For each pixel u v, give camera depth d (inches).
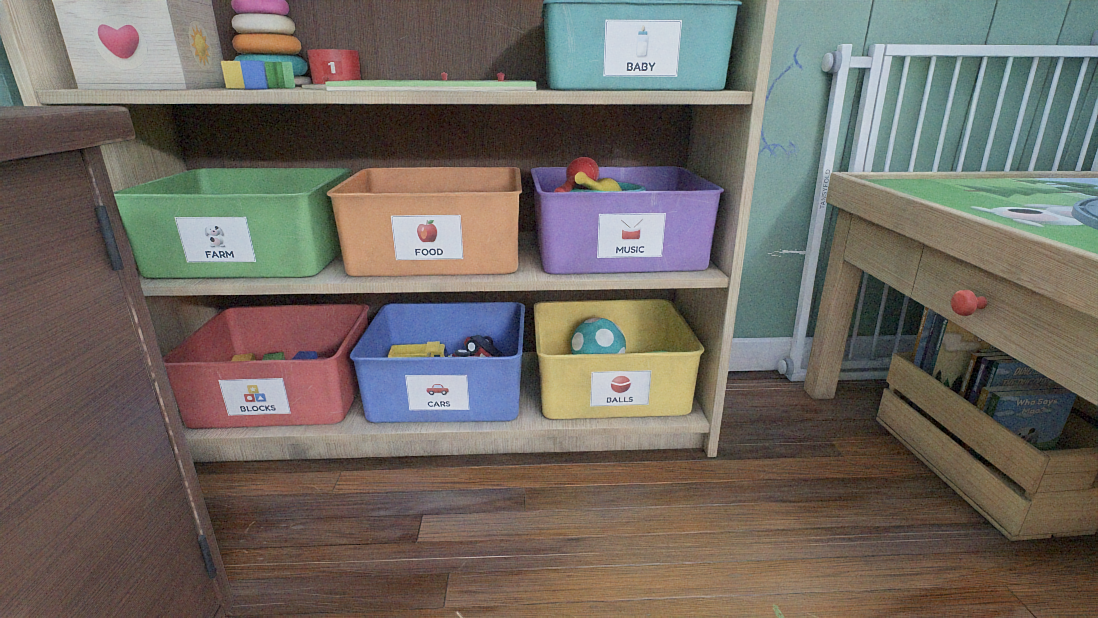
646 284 37.24
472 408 41.36
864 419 47.45
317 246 37.30
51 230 15.35
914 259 36.84
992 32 44.75
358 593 31.41
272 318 48.39
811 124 46.77
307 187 44.34
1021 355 28.88
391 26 41.71
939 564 33.41
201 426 40.83
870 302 53.33
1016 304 29.13
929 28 44.40
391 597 31.18
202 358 43.76
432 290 36.65
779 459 42.45
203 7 35.61
